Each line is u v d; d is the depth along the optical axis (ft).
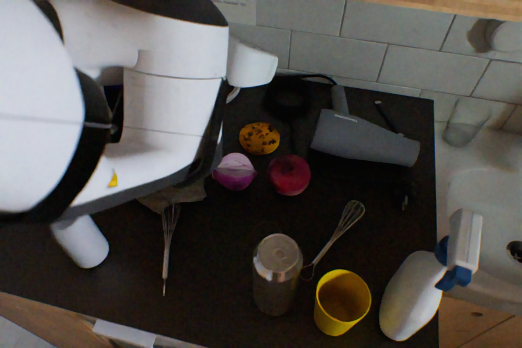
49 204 0.702
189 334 2.006
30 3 0.563
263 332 2.011
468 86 2.827
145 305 2.092
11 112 0.506
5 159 0.533
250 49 1.593
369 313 2.065
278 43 2.919
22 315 3.185
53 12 1.100
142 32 1.085
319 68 3.008
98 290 2.140
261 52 1.633
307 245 2.290
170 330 2.018
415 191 2.416
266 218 2.394
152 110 1.155
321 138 2.470
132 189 0.967
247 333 2.008
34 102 0.543
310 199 2.473
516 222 3.048
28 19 0.539
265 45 2.959
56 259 2.244
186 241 2.307
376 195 2.489
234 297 2.115
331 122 2.455
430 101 2.973
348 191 2.507
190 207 2.441
